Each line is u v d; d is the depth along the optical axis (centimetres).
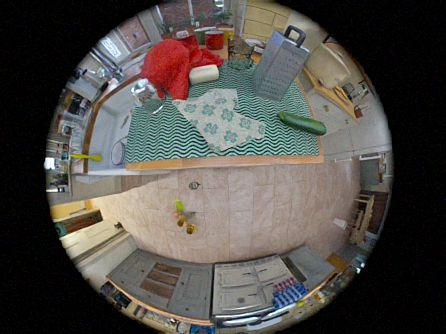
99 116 31.9
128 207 110.4
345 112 28.4
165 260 100.7
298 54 6.8
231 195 111.4
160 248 108.1
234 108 23.8
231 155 23.4
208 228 109.9
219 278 75.1
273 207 110.7
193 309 28.2
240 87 24.1
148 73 14.7
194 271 90.1
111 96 29.8
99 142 37.2
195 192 111.5
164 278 66.6
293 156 23.5
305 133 23.7
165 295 39.2
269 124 23.6
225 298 43.1
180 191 111.5
